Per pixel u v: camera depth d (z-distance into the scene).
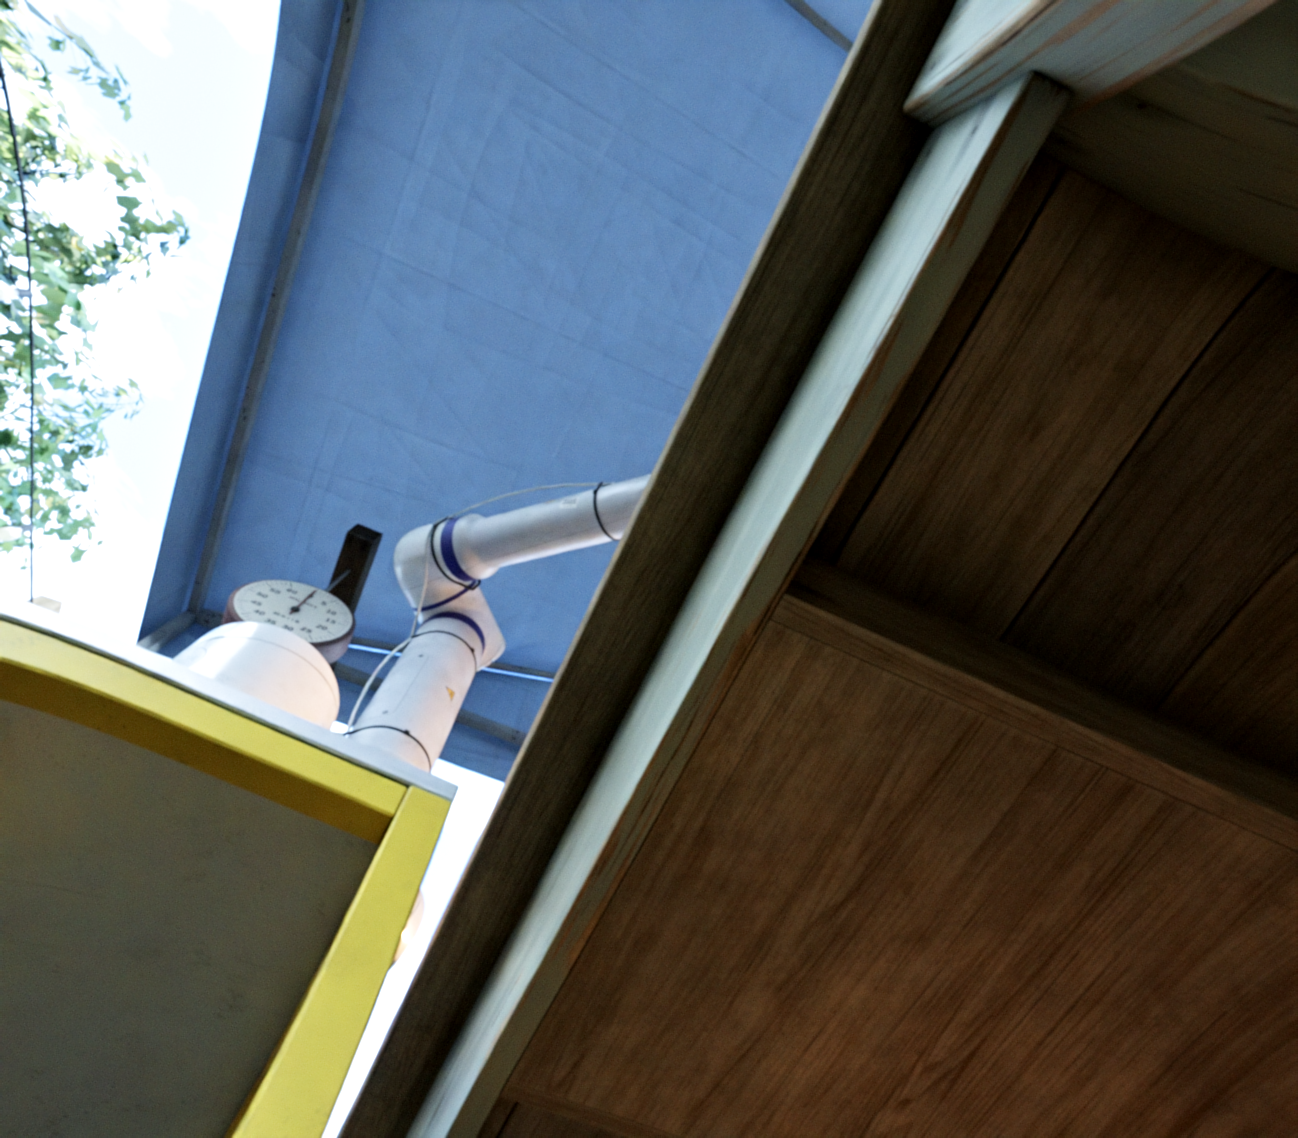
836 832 0.466
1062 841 0.469
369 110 1.790
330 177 1.831
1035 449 0.501
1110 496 0.513
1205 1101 0.538
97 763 0.420
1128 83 0.307
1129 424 0.495
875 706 0.434
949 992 0.515
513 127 1.897
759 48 2.009
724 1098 0.552
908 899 0.485
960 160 0.359
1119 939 0.497
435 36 1.765
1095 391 0.488
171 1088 0.507
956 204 0.340
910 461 0.504
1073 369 0.483
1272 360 0.482
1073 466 0.505
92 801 0.429
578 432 2.331
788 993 0.514
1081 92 0.324
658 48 1.927
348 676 2.245
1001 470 0.506
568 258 2.086
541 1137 0.746
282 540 2.216
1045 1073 0.539
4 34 8.146
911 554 0.528
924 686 0.429
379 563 2.344
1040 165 0.441
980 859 0.473
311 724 0.427
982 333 0.475
